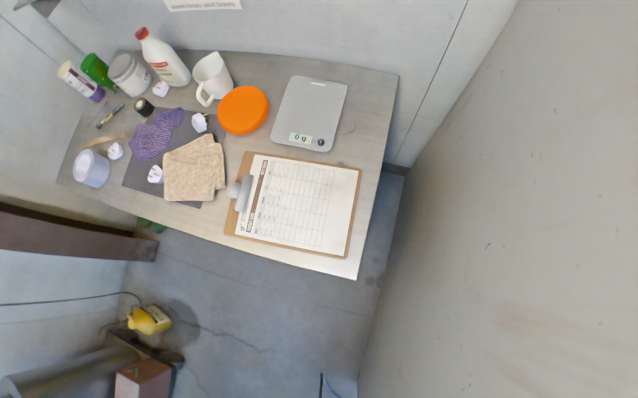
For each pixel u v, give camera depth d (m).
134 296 1.477
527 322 0.274
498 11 0.456
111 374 0.939
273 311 1.469
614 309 0.155
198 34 0.739
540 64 0.339
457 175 0.683
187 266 1.524
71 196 1.016
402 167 1.502
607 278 0.174
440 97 0.826
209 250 1.545
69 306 1.032
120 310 1.453
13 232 0.570
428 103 0.877
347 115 0.732
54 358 0.880
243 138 0.722
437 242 0.728
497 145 0.475
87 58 0.607
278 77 0.764
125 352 1.136
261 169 0.697
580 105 0.246
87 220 1.148
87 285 1.175
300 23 0.650
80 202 1.083
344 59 0.766
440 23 0.546
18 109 0.621
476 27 0.521
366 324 1.450
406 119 1.016
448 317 0.518
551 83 0.309
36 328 0.791
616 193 0.182
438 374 0.469
